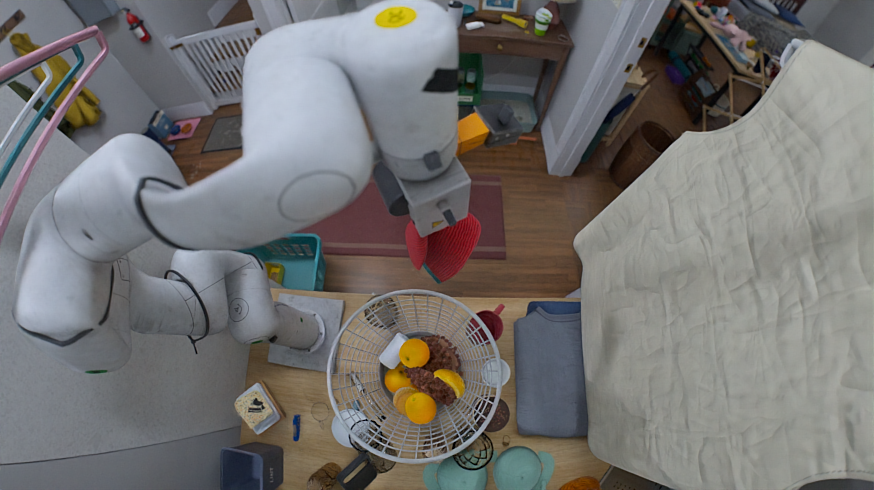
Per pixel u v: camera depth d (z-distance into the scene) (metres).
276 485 0.588
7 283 0.186
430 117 0.202
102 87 1.593
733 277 0.228
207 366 0.589
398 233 1.887
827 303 0.127
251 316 0.487
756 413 0.174
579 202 1.970
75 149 0.279
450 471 0.623
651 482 0.462
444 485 0.617
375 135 0.233
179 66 1.881
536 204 1.964
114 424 0.321
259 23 1.664
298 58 0.153
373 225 1.910
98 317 0.165
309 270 1.799
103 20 1.317
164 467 0.403
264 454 0.573
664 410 0.304
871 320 0.091
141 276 0.319
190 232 0.143
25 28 0.833
